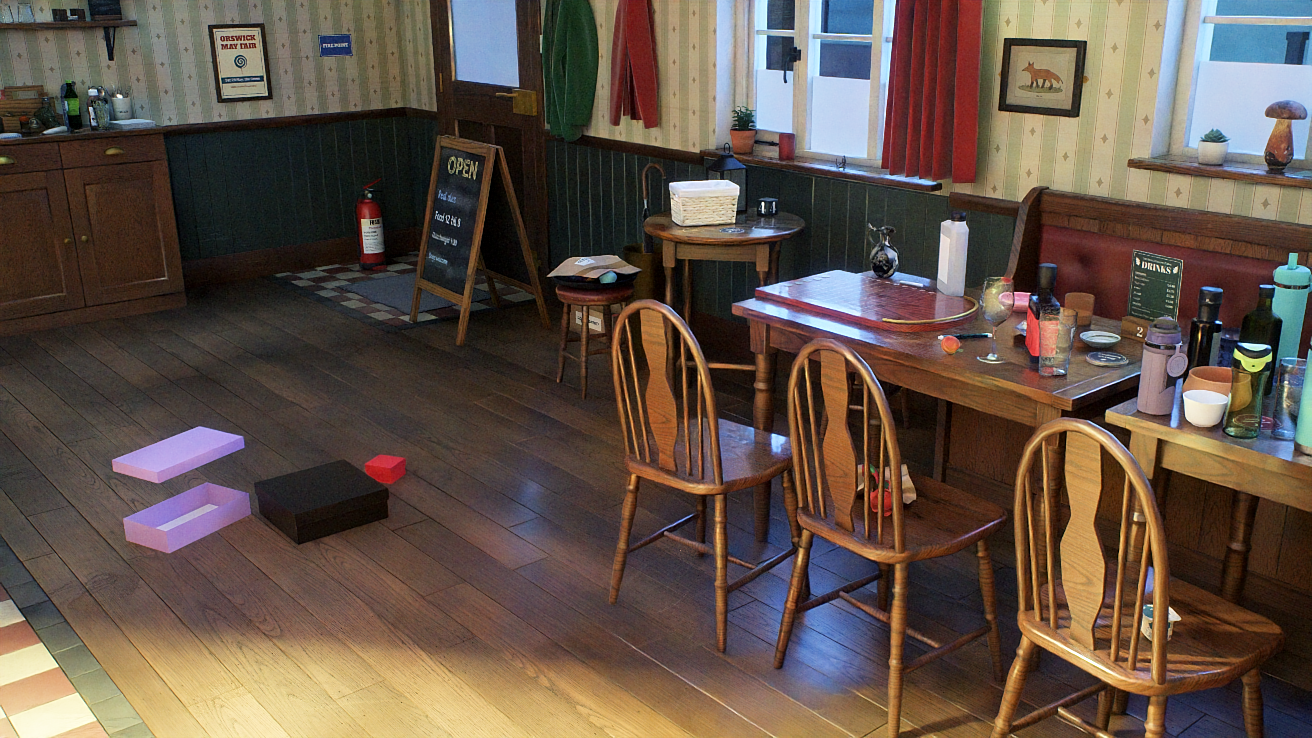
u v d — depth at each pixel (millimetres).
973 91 4085
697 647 3124
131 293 6168
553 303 6376
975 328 3232
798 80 5026
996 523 2794
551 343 5690
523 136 6421
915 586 3425
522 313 6194
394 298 6481
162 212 6172
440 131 7063
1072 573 2245
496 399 4948
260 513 3914
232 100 6649
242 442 3838
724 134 5339
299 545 3701
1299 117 3463
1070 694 2635
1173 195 3787
